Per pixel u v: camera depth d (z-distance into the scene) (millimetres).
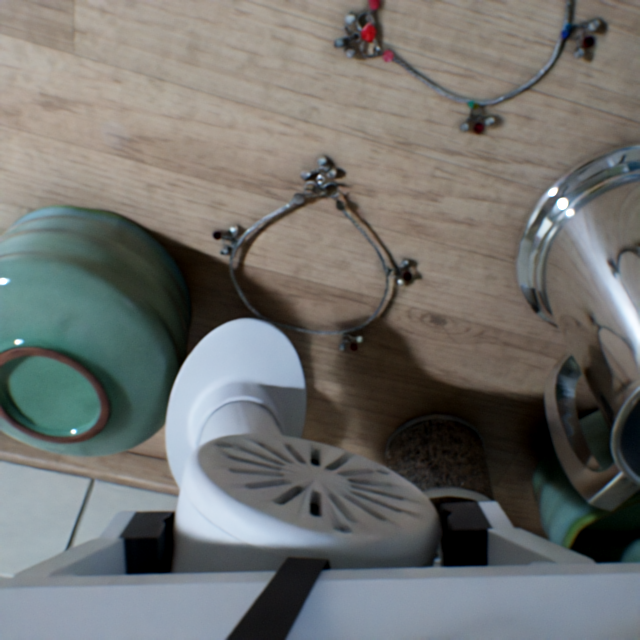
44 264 286
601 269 277
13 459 425
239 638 79
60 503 412
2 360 295
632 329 250
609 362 257
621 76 285
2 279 286
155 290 316
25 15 279
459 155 310
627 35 275
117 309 294
